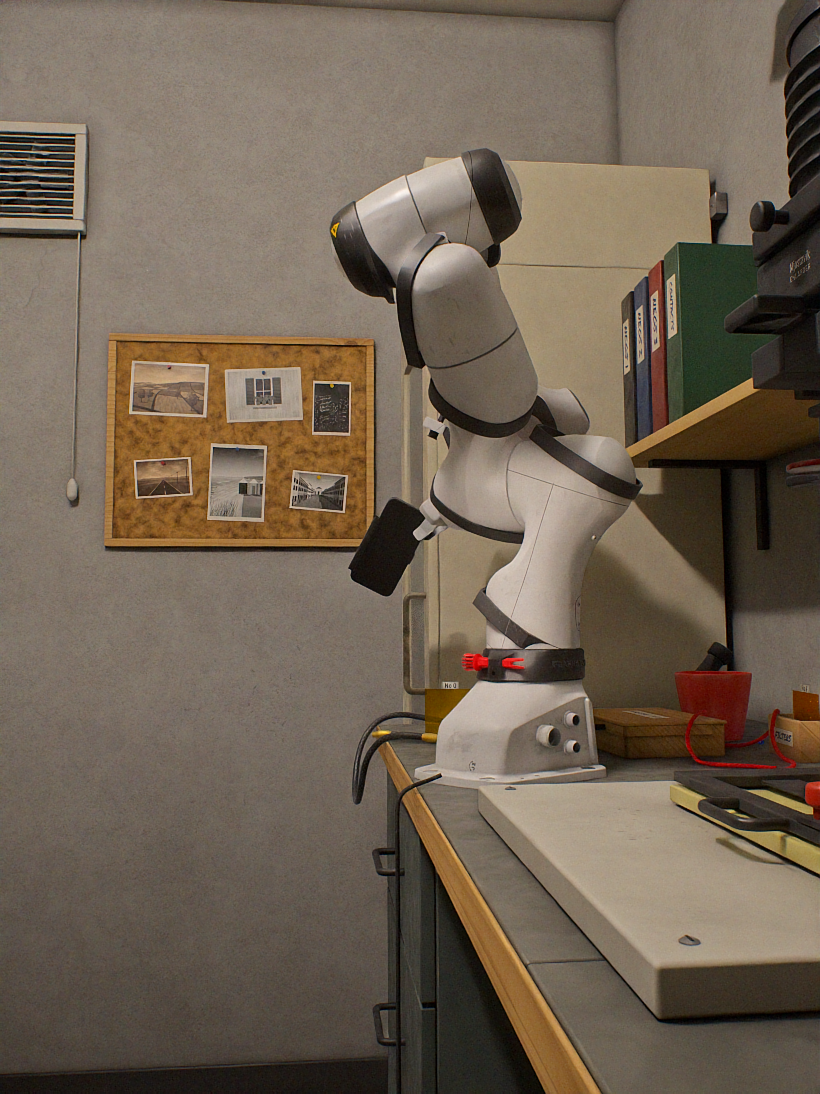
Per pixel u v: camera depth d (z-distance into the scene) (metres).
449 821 0.831
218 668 2.214
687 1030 0.402
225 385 2.261
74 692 2.179
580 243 1.766
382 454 2.295
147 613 2.210
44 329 2.244
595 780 1.039
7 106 2.282
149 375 2.247
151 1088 2.109
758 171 1.647
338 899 2.195
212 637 2.219
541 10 2.401
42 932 2.127
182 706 2.199
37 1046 2.105
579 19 2.438
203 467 2.240
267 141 2.335
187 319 2.278
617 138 2.423
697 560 1.735
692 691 1.367
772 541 1.596
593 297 1.760
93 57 2.312
